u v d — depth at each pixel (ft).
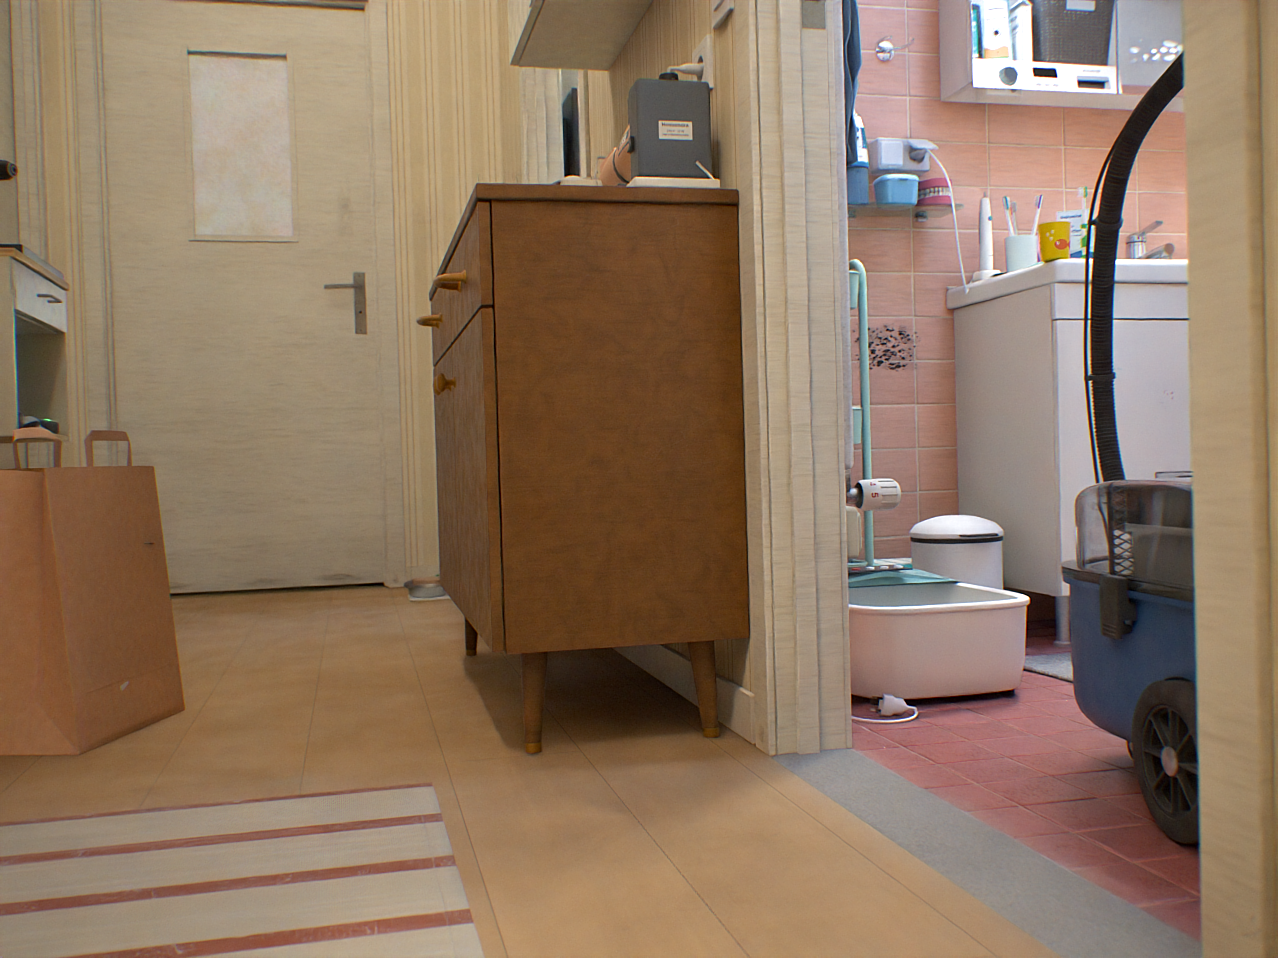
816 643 5.434
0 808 4.958
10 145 12.332
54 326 9.427
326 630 10.199
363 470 13.902
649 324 5.617
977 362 9.028
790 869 3.941
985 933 3.370
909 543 9.296
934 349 9.328
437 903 3.685
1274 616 2.466
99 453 13.013
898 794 4.731
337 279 13.809
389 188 13.703
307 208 13.721
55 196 12.916
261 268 13.611
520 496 5.484
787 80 5.369
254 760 5.656
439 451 8.324
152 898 3.803
